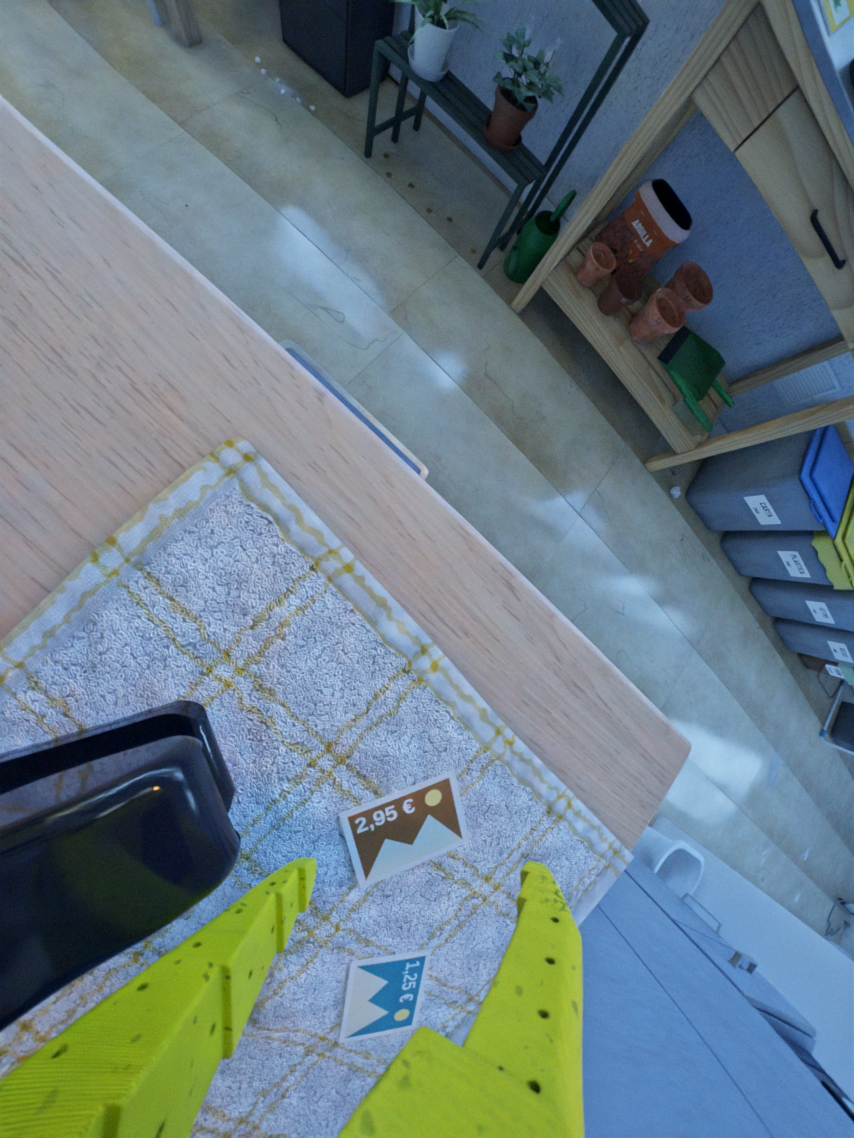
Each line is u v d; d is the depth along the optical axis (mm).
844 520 965
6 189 73
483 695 111
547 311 1141
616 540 1204
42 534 78
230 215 854
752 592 1429
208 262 839
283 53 890
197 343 89
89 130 742
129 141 772
